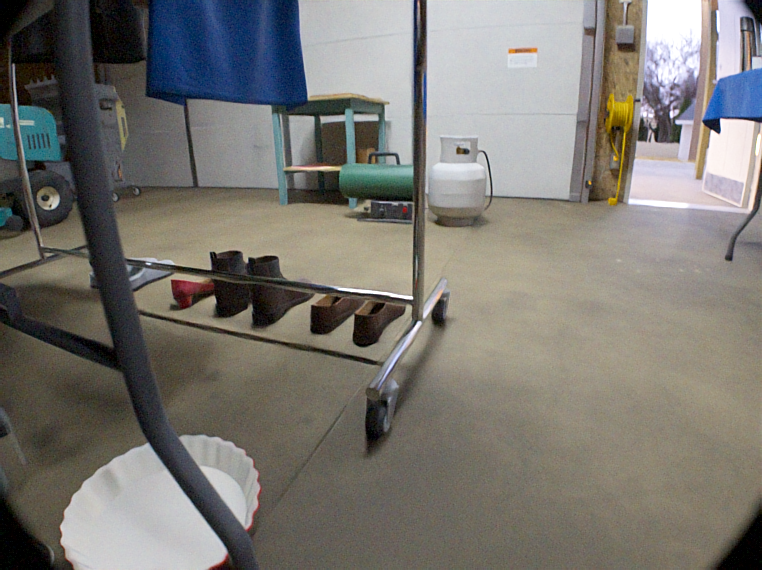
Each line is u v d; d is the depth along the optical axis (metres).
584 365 0.806
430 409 0.690
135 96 3.948
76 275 1.414
